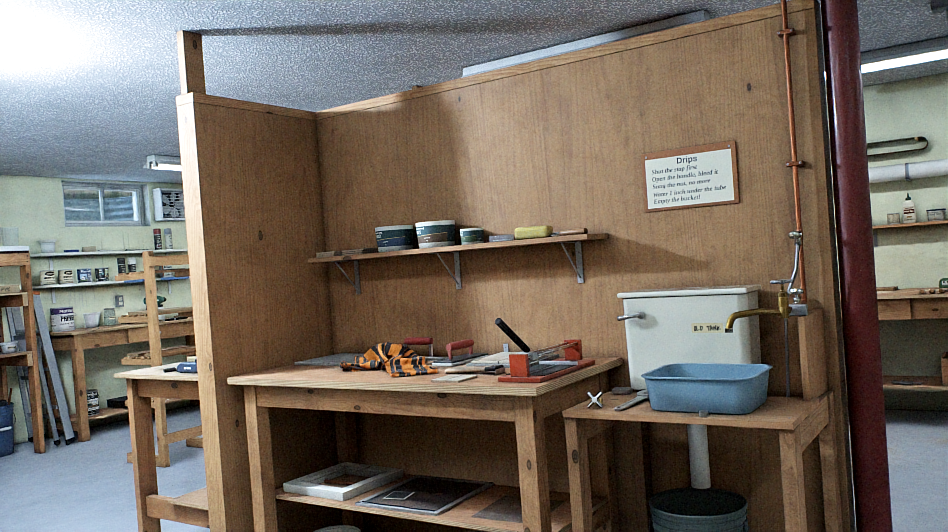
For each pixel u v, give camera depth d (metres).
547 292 2.930
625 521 2.801
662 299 2.480
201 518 3.260
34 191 6.483
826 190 2.379
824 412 2.295
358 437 3.499
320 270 3.518
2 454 5.797
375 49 3.488
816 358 2.282
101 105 4.166
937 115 4.994
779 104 2.441
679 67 2.610
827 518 2.362
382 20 3.089
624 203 2.742
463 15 3.101
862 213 2.337
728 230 2.547
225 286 3.085
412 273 3.282
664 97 2.644
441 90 3.150
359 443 3.497
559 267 2.897
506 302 3.032
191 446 5.647
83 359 6.172
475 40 3.462
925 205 5.056
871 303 2.342
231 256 3.117
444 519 2.607
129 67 3.487
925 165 4.917
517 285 3.001
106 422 6.888
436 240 3.020
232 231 3.128
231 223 3.126
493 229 3.048
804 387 2.186
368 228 3.404
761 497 2.532
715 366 2.328
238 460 3.091
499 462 3.087
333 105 4.590
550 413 2.416
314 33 3.192
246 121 3.216
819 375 2.304
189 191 3.045
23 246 5.788
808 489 2.451
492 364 2.753
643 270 2.716
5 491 4.755
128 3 2.702
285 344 3.324
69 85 3.716
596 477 2.738
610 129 2.757
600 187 2.790
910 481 3.684
